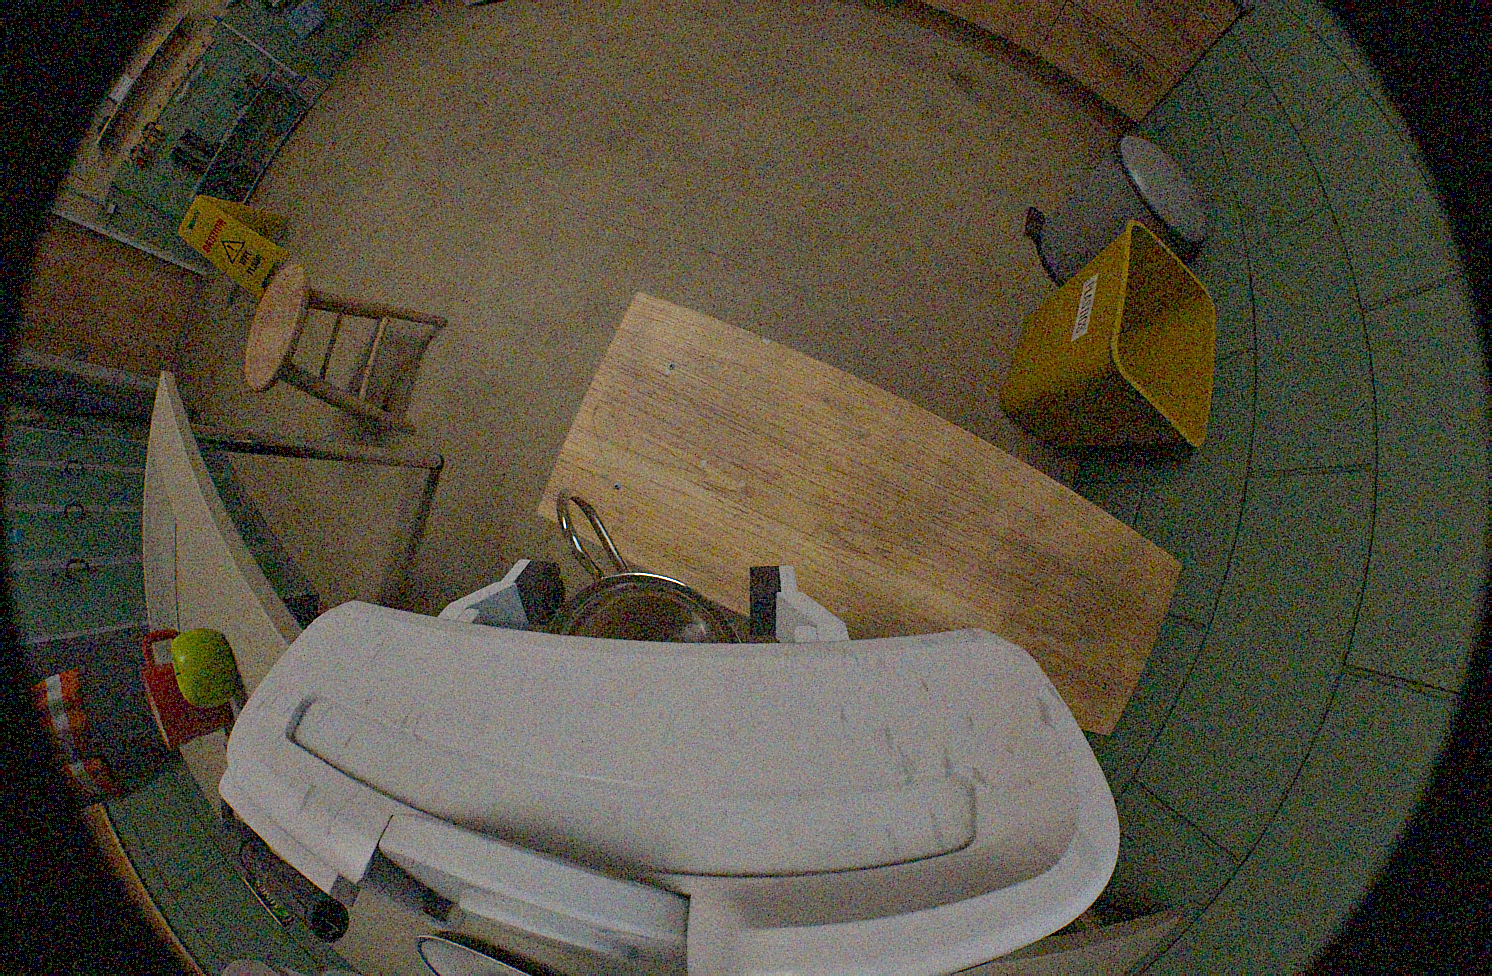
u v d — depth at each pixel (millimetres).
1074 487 842
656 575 127
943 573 425
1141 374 641
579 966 139
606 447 444
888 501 431
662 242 916
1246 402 375
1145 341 647
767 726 69
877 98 915
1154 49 417
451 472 916
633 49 957
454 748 58
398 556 916
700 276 908
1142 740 370
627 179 928
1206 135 412
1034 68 839
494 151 957
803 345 893
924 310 886
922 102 910
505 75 979
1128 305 635
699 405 442
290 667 61
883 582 428
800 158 913
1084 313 574
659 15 965
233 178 916
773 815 54
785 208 908
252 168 1032
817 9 942
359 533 925
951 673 78
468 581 904
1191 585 414
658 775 59
